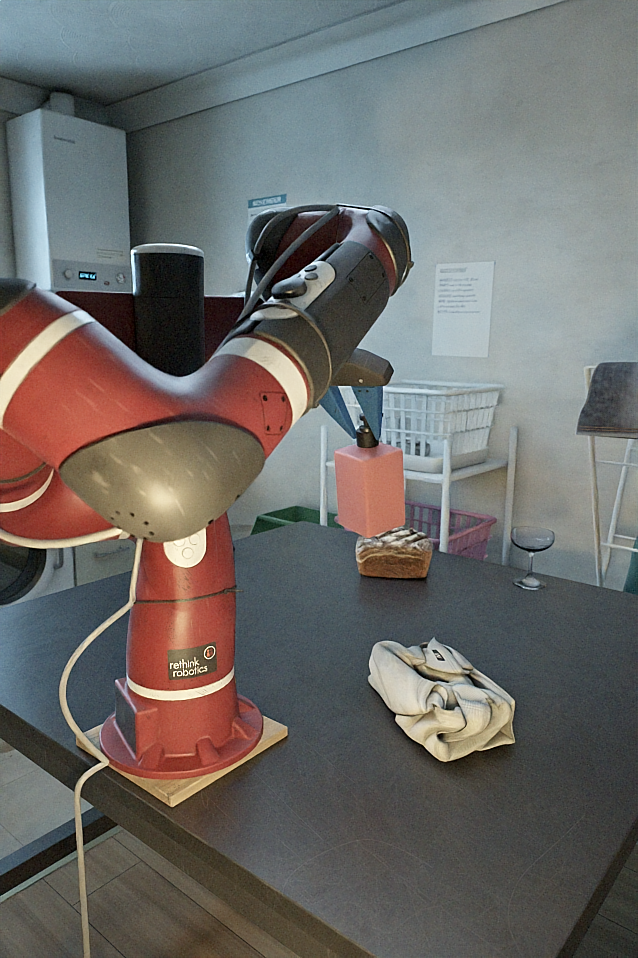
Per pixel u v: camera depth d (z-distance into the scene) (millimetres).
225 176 2912
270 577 1573
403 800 817
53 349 473
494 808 804
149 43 2519
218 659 870
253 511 3087
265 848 739
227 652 886
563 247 2067
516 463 2258
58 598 1437
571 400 2115
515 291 2180
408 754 908
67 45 2542
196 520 502
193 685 852
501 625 1319
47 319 479
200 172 3003
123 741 888
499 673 1130
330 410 1041
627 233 1949
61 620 1326
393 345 2497
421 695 937
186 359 808
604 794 831
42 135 2811
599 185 1979
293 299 616
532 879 699
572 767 883
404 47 2298
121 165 3089
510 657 1187
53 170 2861
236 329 606
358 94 2444
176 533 502
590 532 2134
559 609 1400
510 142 2125
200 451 490
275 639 1250
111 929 1543
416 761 893
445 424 2406
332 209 761
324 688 1077
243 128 2810
